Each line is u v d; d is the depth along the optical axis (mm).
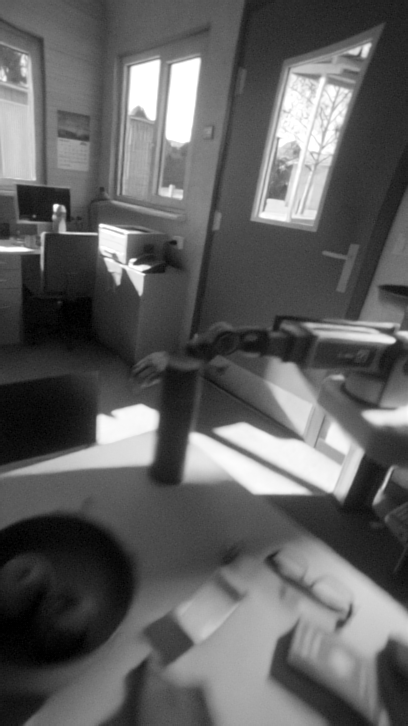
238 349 1002
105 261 3171
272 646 589
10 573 572
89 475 874
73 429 1162
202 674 547
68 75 3353
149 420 2480
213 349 994
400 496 2018
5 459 1085
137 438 1014
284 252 2327
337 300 2118
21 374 2862
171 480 862
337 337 1007
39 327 3729
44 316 3721
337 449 2255
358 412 1067
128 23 3120
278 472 2149
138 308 2903
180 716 490
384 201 1863
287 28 2139
